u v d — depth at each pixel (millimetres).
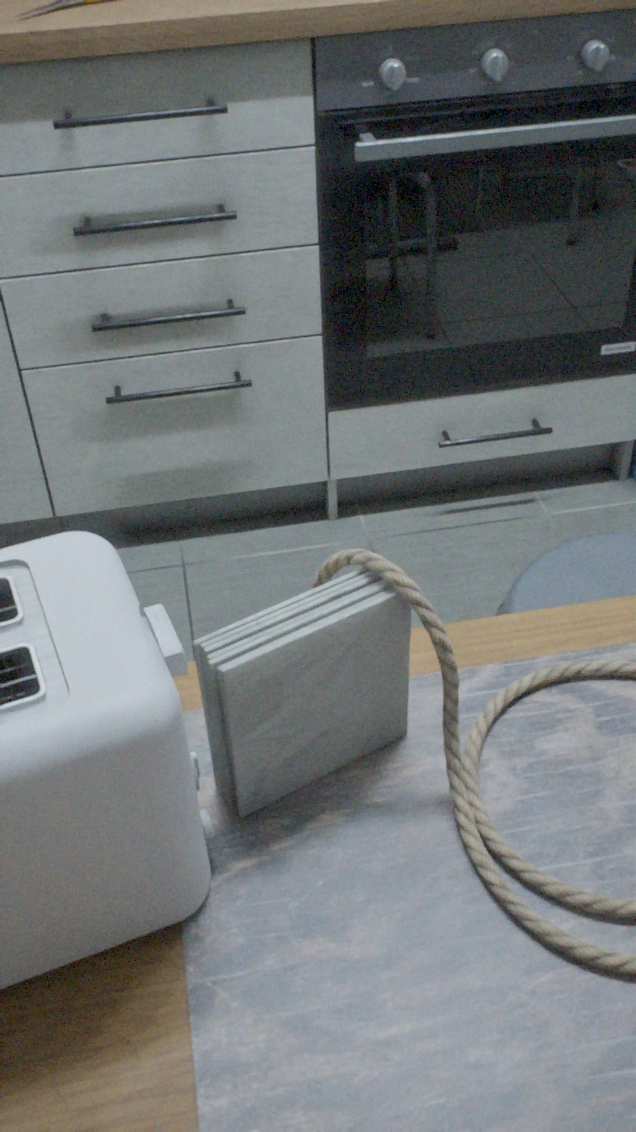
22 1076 510
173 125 1523
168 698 482
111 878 519
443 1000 530
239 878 588
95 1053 517
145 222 1562
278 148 1578
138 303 1684
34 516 1904
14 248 1595
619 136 1641
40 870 495
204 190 1589
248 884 585
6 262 1606
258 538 2013
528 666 703
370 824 612
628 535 1260
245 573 1937
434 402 1896
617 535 1261
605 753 645
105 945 551
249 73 1496
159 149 1540
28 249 1600
